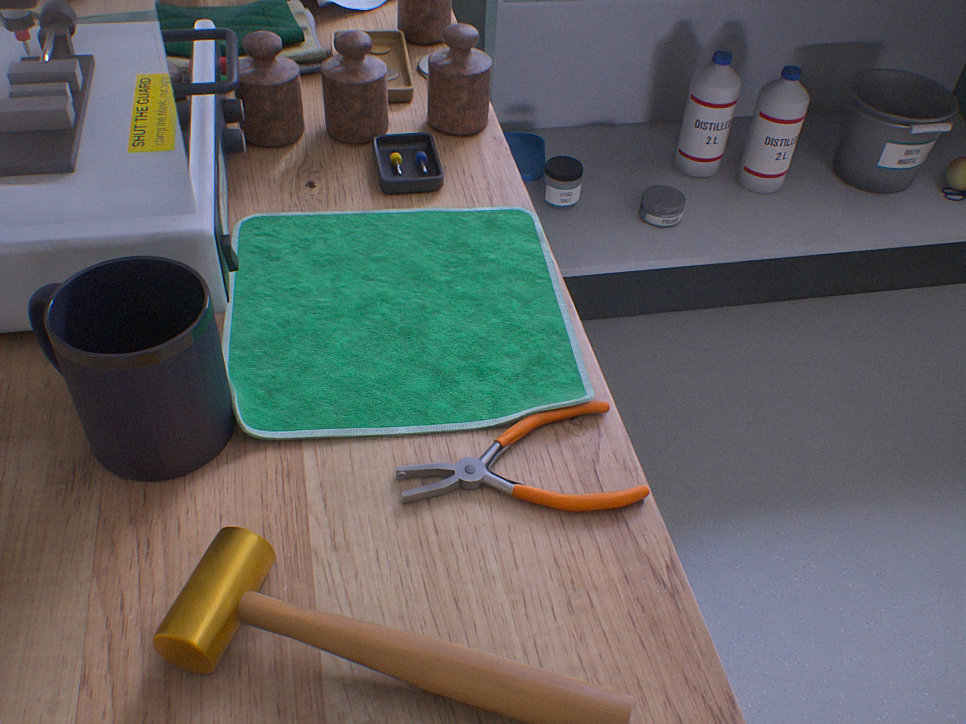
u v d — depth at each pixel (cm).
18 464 51.6
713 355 194.4
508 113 217.4
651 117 226.0
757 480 170.7
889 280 210.5
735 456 174.6
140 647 44.1
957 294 213.3
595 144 217.9
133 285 51.0
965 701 141.5
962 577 157.7
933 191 210.6
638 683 44.1
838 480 171.7
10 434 53.1
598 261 185.8
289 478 51.8
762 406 184.4
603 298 196.7
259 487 51.3
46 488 50.5
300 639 43.1
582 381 58.1
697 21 210.4
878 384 190.6
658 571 48.6
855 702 140.5
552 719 40.6
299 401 55.5
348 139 76.4
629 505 51.6
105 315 51.3
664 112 225.7
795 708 139.4
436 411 55.7
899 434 180.8
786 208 202.7
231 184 72.0
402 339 59.8
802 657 145.5
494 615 46.3
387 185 71.3
